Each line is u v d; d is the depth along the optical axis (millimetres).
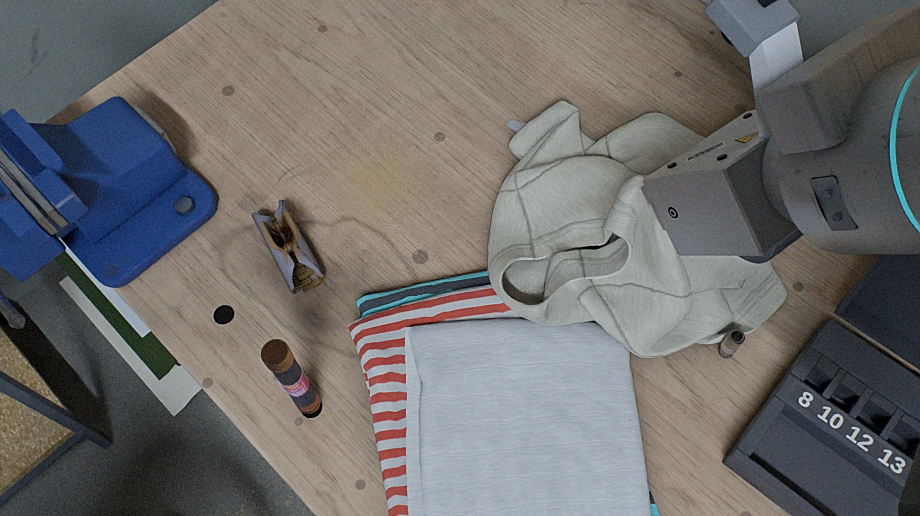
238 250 750
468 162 786
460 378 642
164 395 1568
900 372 652
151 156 718
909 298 642
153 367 1477
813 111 388
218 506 1529
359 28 863
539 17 863
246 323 718
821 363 657
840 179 396
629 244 628
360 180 780
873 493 634
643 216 645
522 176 725
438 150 793
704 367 689
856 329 700
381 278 734
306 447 668
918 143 355
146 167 722
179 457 1572
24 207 634
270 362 567
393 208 766
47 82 1429
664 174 510
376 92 826
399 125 807
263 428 676
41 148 655
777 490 616
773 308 705
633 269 674
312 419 679
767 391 679
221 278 738
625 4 868
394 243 749
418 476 629
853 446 627
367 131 805
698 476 650
